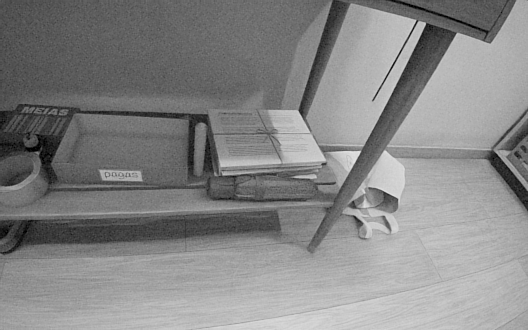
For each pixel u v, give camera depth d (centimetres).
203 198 56.1
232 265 70.7
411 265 81.3
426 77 37.5
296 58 73.3
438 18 28.7
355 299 70.8
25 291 55.1
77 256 63.5
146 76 69.0
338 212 62.7
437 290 76.9
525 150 121.4
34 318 52.1
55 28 55.2
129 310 58.4
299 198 59.5
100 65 64.2
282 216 84.2
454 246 89.7
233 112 67.4
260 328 61.7
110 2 54.2
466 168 123.6
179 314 60.2
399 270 79.3
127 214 50.5
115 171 50.9
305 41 70.0
